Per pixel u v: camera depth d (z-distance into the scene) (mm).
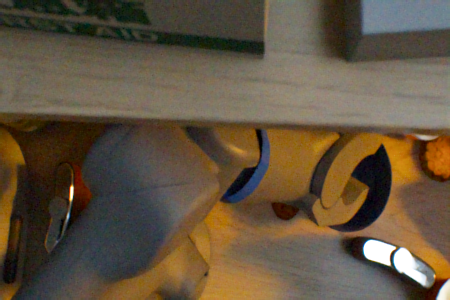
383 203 835
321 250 893
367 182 877
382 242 794
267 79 307
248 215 900
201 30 272
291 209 892
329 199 567
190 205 374
